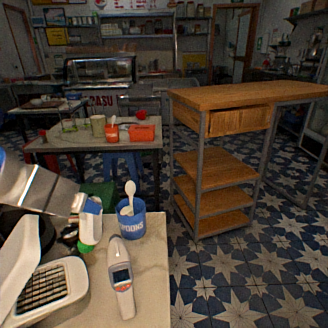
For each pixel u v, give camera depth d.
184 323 1.058
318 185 2.081
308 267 1.310
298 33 3.660
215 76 7.380
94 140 1.303
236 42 6.078
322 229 1.580
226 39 7.466
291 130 2.947
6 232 0.492
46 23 4.860
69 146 1.228
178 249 1.452
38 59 5.068
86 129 1.493
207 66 5.417
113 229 0.646
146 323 0.421
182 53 5.261
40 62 5.149
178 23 4.973
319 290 1.185
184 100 1.208
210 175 1.403
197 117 1.172
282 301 1.139
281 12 4.136
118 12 4.840
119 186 2.148
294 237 1.519
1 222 0.479
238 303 1.135
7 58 4.026
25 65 4.676
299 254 1.394
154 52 5.232
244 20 5.510
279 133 3.363
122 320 0.427
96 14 4.756
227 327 1.039
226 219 1.606
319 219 1.672
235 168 1.477
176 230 1.605
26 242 0.337
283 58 3.780
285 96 1.191
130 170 1.894
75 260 0.491
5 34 3.996
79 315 0.437
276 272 1.286
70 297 0.413
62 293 0.421
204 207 1.449
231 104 1.099
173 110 1.508
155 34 4.869
